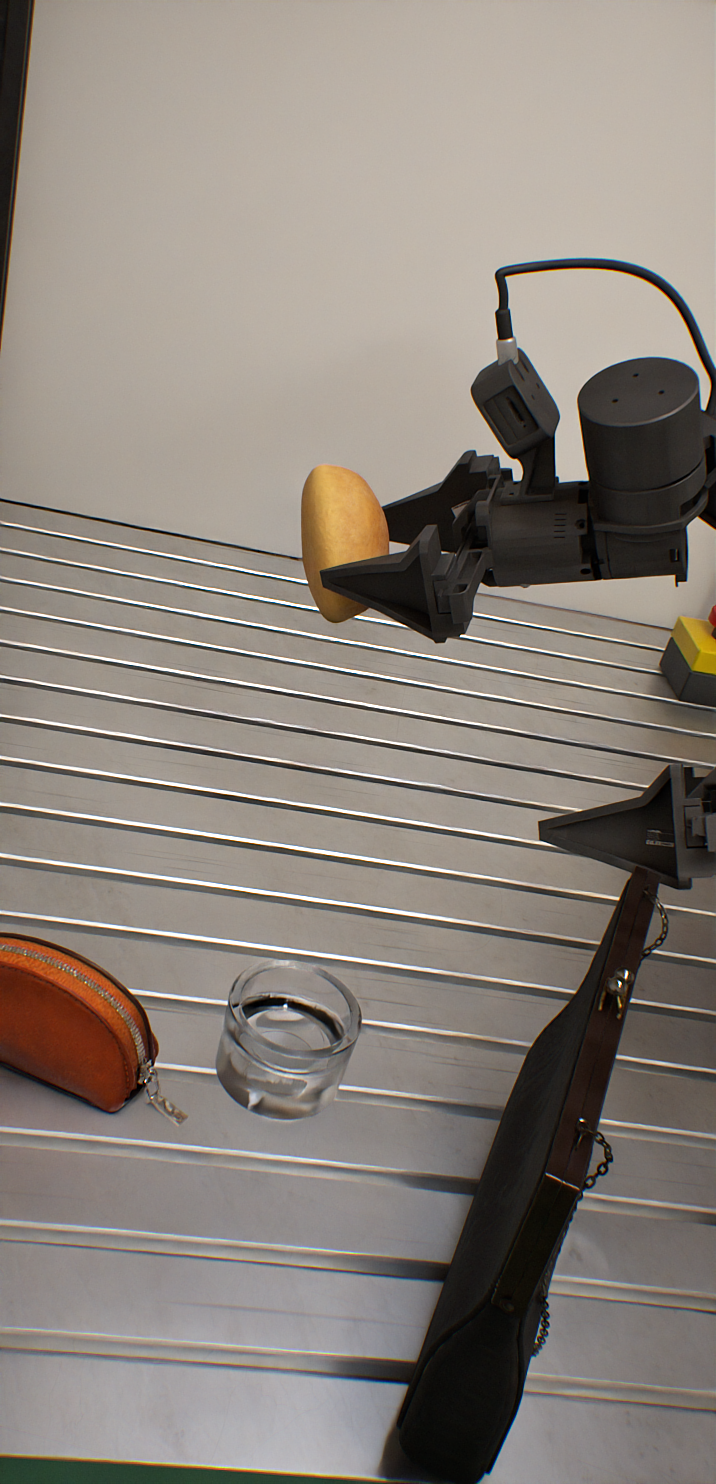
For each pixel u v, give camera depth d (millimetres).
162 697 1049
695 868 670
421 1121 746
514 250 1190
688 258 1205
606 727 1182
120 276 1180
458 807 1018
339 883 905
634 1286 691
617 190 1171
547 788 1072
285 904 885
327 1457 579
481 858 969
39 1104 695
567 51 1114
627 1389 643
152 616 1155
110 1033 690
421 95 1123
